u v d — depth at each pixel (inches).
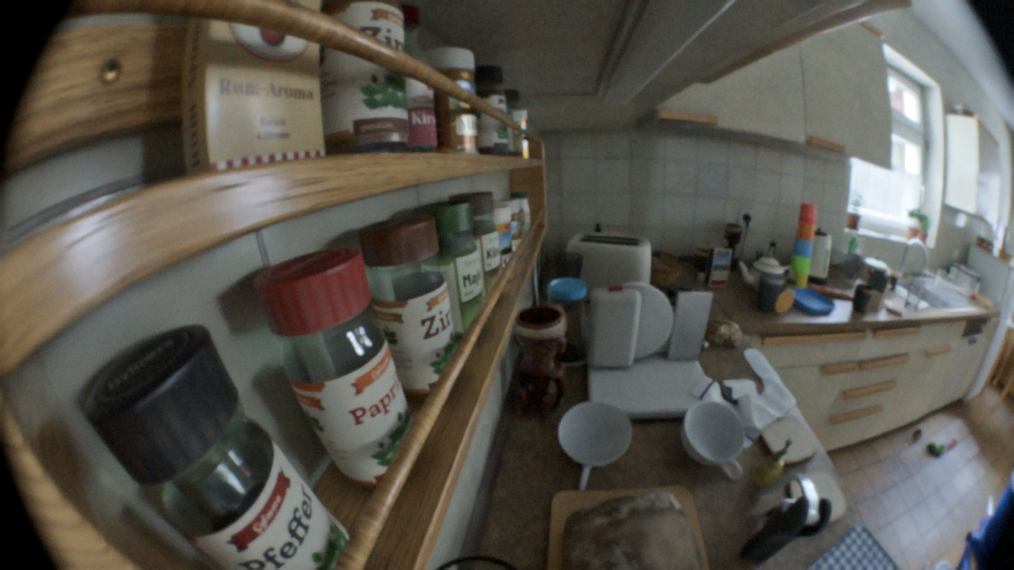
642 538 9.57
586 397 23.32
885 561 4.32
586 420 19.14
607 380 23.22
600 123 38.09
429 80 4.20
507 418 21.28
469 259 8.41
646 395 21.18
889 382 30.00
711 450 16.33
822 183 40.49
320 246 5.30
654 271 40.65
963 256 29.83
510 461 18.23
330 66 3.35
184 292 2.56
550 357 19.86
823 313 30.56
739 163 43.44
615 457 15.45
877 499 25.70
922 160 32.02
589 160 48.27
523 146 16.74
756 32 6.52
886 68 17.91
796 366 32.76
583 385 24.66
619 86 13.23
